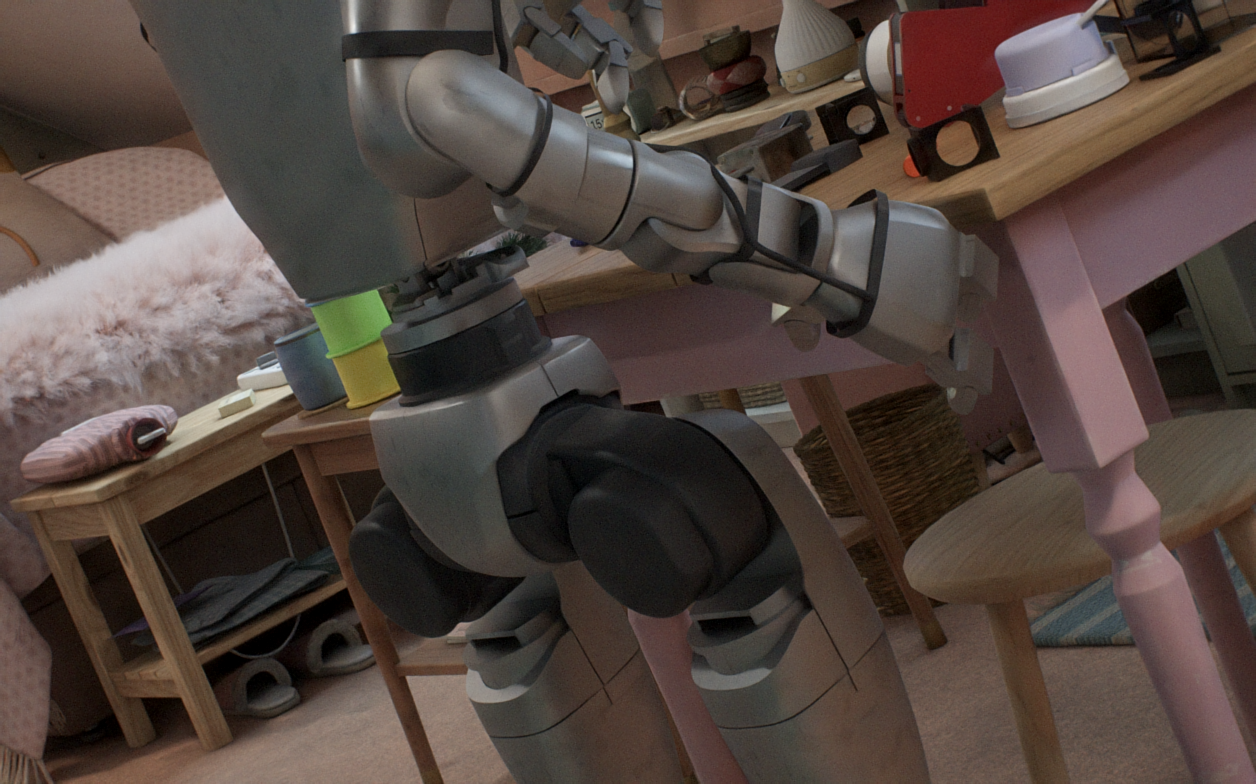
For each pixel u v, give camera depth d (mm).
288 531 5382
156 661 4935
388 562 1910
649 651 2346
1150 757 3115
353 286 1781
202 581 5166
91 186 6624
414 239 1734
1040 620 3686
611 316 2226
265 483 5366
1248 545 2218
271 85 1745
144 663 4959
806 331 1771
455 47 1605
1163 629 1904
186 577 5272
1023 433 4574
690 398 5535
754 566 1786
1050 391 1880
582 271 2165
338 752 4476
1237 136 1986
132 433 4744
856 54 4931
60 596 5151
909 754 1794
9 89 7177
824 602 1755
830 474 3950
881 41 2321
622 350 2233
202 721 4789
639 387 2236
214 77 1782
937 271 1714
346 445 3889
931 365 1726
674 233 1641
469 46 1609
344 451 3899
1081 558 2146
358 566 1937
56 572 4998
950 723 3478
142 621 4957
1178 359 4513
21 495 5003
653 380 2219
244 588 5050
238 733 4852
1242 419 2296
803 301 1689
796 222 1680
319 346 3940
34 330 5135
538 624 1935
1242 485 2162
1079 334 1876
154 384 5196
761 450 1747
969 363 1732
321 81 1711
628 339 2222
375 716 4599
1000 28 2127
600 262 2173
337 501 3982
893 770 1784
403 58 1593
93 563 5184
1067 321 1871
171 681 4837
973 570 2201
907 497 3924
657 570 1718
